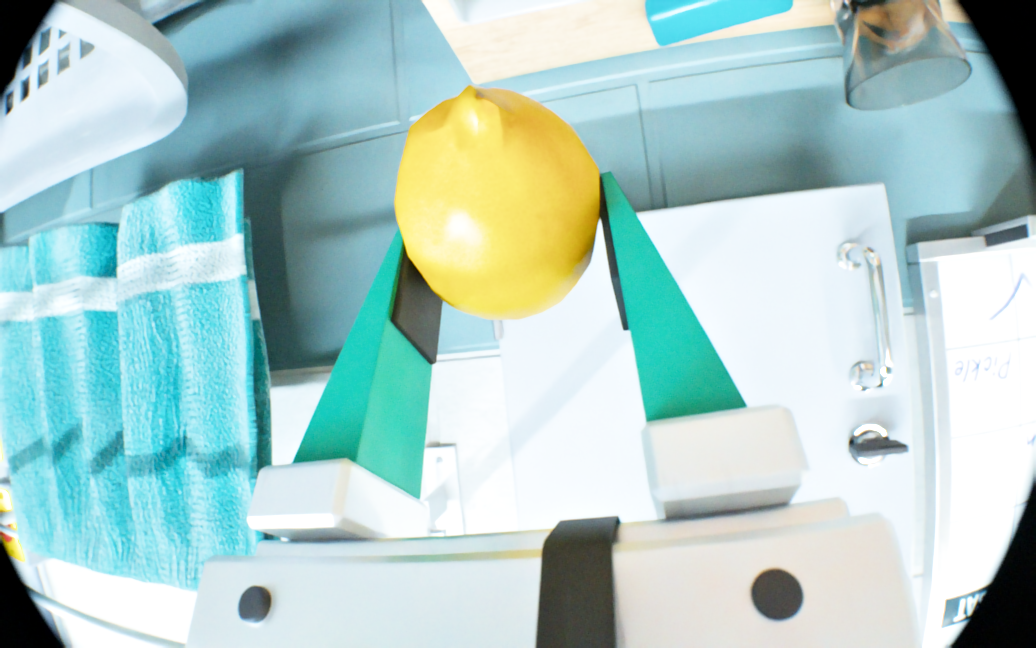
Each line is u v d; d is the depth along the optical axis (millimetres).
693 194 396
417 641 63
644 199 405
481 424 435
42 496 384
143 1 448
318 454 91
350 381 100
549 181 88
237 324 325
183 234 329
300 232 481
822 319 302
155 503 340
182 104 281
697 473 64
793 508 67
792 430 63
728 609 54
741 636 52
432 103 450
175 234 333
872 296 266
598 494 334
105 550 362
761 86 383
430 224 92
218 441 326
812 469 302
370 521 86
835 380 300
